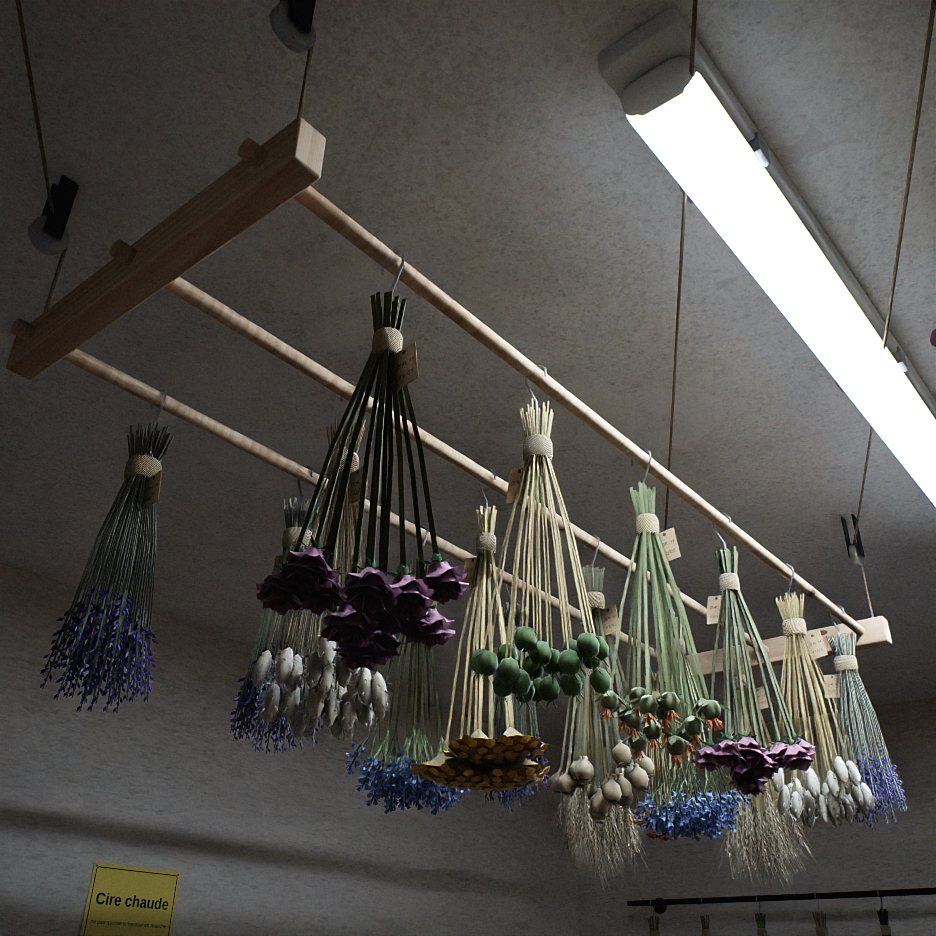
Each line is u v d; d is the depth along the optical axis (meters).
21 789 1.790
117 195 0.993
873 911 2.506
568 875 3.082
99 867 1.858
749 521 1.655
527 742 0.888
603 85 0.858
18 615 1.892
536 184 0.968
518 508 1.629
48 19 0.809
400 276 0.777
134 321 1.185
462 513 1.651
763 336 1.185
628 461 1.475
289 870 2.220
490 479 1.093
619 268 1.078
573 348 1.216
